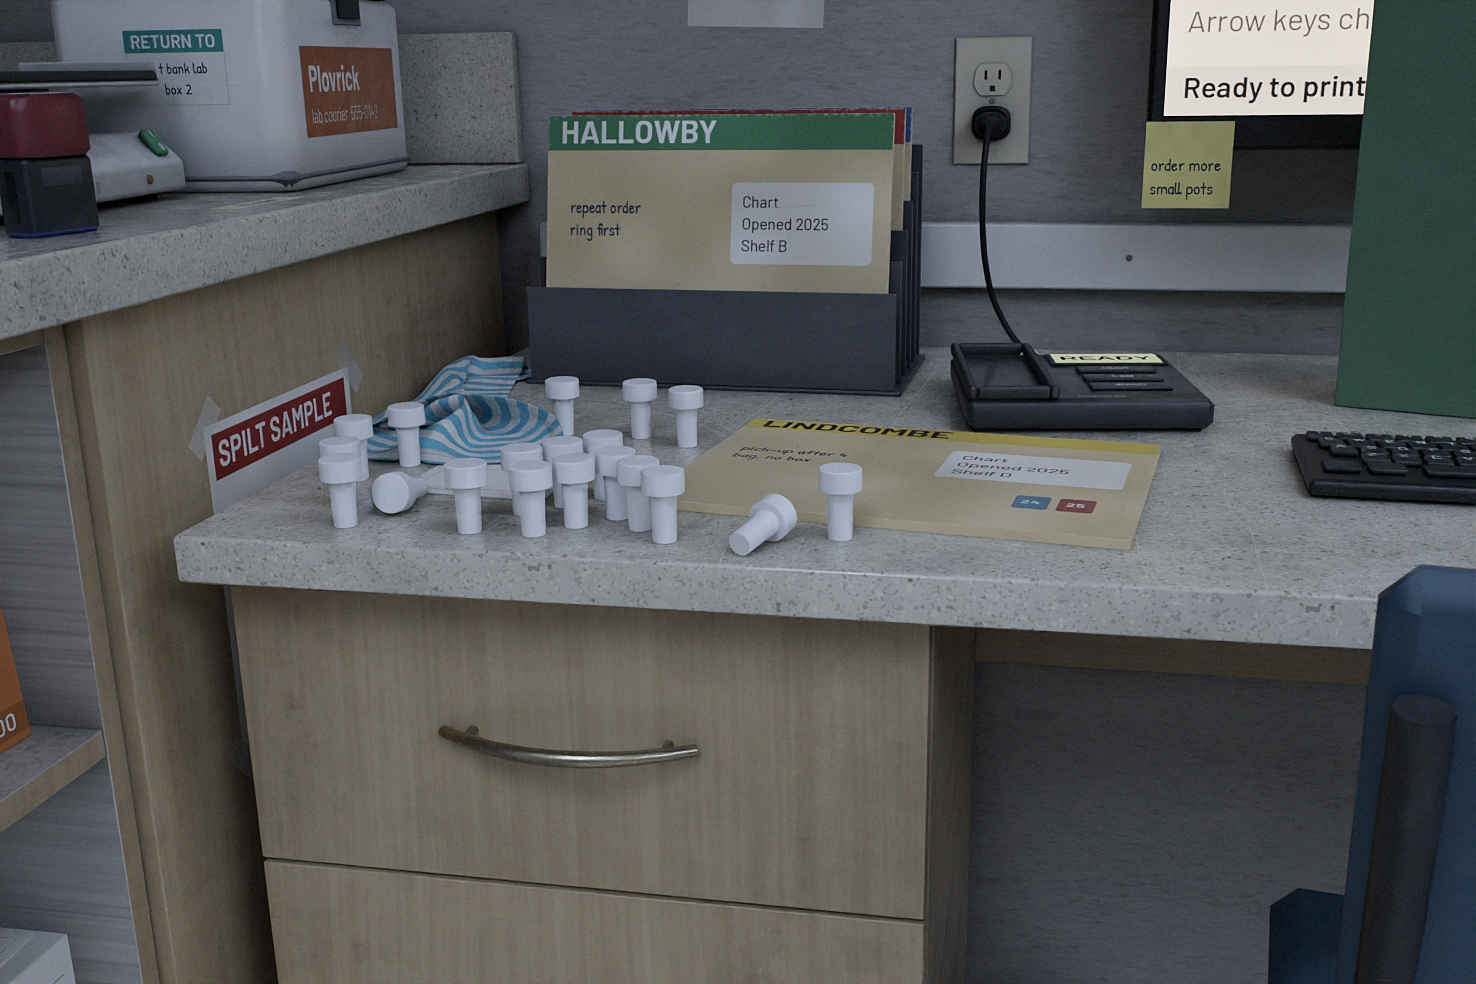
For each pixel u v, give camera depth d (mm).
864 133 1208
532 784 936
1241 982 1564
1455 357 1105
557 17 1422
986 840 1576
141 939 948
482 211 1350
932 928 971
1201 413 1074
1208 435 1074
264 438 1048
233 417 1007
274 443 1062
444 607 913
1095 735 1519
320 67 1186
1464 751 487
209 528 890
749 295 1220
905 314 1261
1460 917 502
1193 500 916
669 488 833
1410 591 487
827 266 1225
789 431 1080
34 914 952
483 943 978
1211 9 1213
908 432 1071
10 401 848
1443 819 495
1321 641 758
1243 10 1208
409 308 1282
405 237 1268
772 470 976
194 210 1007
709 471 976
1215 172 1247
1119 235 1347
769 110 1276
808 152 1220
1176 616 769
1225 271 1338
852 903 915
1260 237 1323
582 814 935
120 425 886
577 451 908
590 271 1272
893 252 1249
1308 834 1503
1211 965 1565
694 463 996
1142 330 1396
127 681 911
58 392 846
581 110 1442
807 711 884
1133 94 1339
